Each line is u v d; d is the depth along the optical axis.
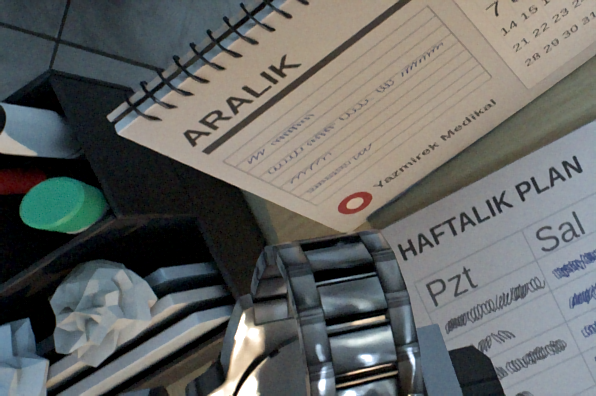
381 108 0.322
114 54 1.255
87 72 1.261
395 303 0.118
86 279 0.301
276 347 0.145
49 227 0.278
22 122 0.293
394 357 0.116
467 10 0.300
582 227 0.364
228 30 0.259
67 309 0.303
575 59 0.365
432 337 0.142
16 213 0.346
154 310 0.315
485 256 0.371
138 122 0.263
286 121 0.299
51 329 0.400
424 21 0.293
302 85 0.288
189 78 0.259
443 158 0.376
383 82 0.309
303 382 0.149
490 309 0.370
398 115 0.331
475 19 0.307
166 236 0.356
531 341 0.366
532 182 0.368
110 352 0.305
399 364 0.117
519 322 0.367
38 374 0.309
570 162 0.365
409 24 0.290
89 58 1.261
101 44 1.258
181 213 0.339
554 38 0.343
